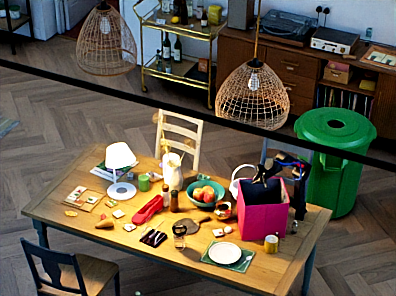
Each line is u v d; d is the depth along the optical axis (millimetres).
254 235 4886
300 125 5944
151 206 5064
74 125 7162
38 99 7476
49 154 6816
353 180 6047
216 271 4686
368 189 6566
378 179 6675
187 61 7657
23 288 5597
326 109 6084
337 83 6755
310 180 6052
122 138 7028
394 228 6199
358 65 6501
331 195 6078
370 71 6888
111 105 7431
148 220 5020
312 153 5376
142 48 7315
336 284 5712
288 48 6677
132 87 7685
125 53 8006
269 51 6756
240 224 4913
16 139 6972
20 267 5757
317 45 6643
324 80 6787
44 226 5164
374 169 6779
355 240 6080
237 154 6891
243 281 4629
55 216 5025
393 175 6722
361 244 6047
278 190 5003
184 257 4770
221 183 5330
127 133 7089
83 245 5953
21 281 5649
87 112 7330
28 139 6977
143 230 4946
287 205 4751
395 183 6638
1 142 6932
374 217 6294
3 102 7420
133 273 5741
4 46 8230
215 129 7175
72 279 5026
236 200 5197
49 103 7428
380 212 6344
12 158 6758
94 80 7764
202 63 7443
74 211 5067
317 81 6767
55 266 4641
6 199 6340
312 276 5768
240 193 4836
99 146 5615
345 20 6809
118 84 7720
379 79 6511
